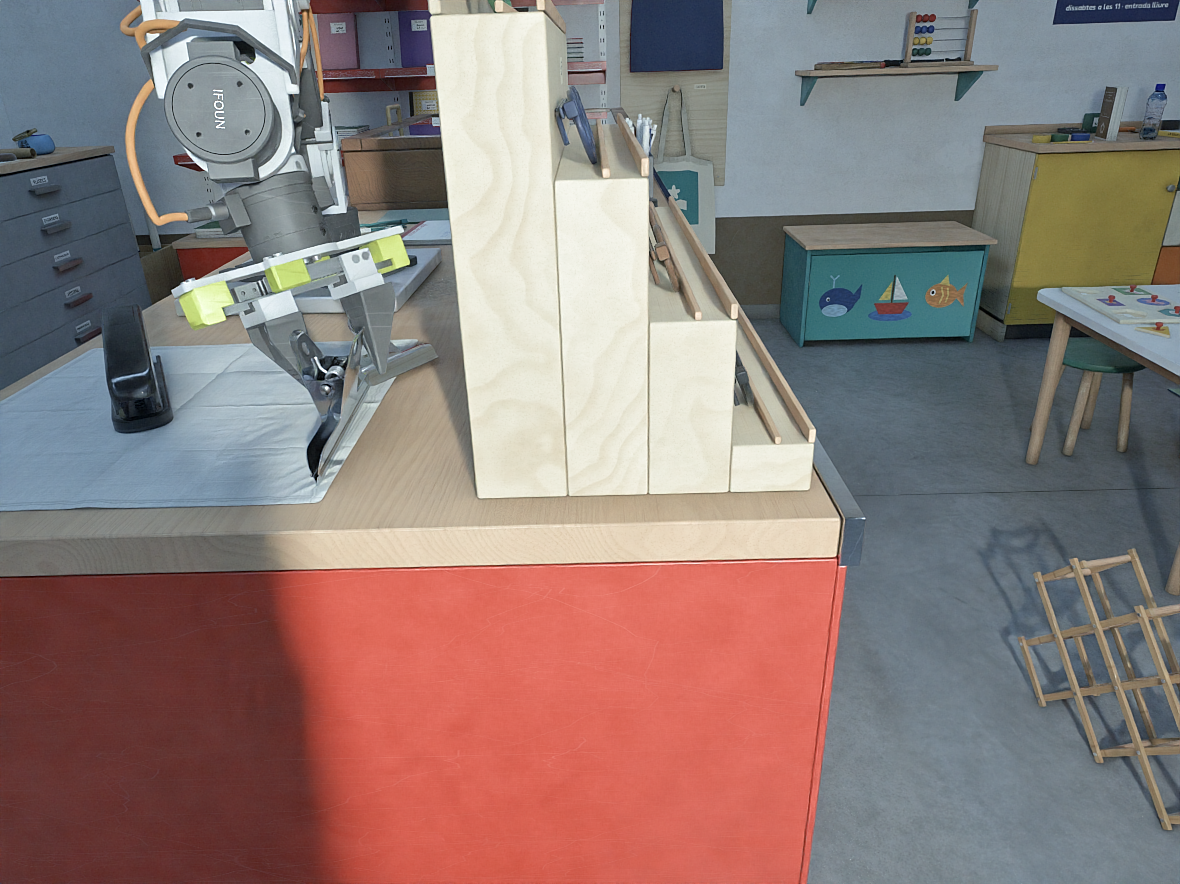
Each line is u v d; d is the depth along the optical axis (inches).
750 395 18.59
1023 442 101.81
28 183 106.20
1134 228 127.68
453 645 18.52
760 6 131.28
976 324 144.43
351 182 54.79
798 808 20.68
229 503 18.39
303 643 18.51
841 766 56.54
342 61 130.92
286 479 19.38
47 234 109.63
